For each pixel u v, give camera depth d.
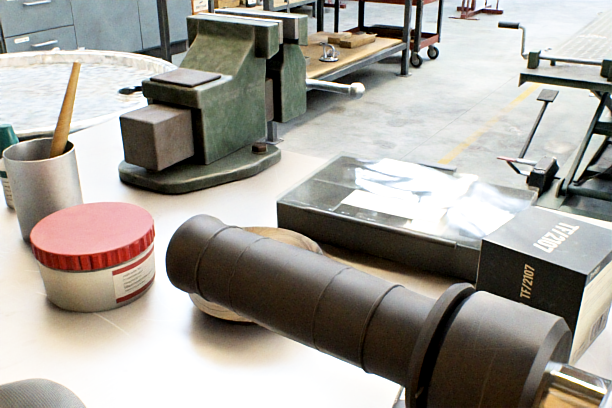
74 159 0.596
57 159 0.576
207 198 0.699
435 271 0.555
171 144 0.707
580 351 0.447
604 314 0.468
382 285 0.230
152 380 0.436
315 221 0.598
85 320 0.499
